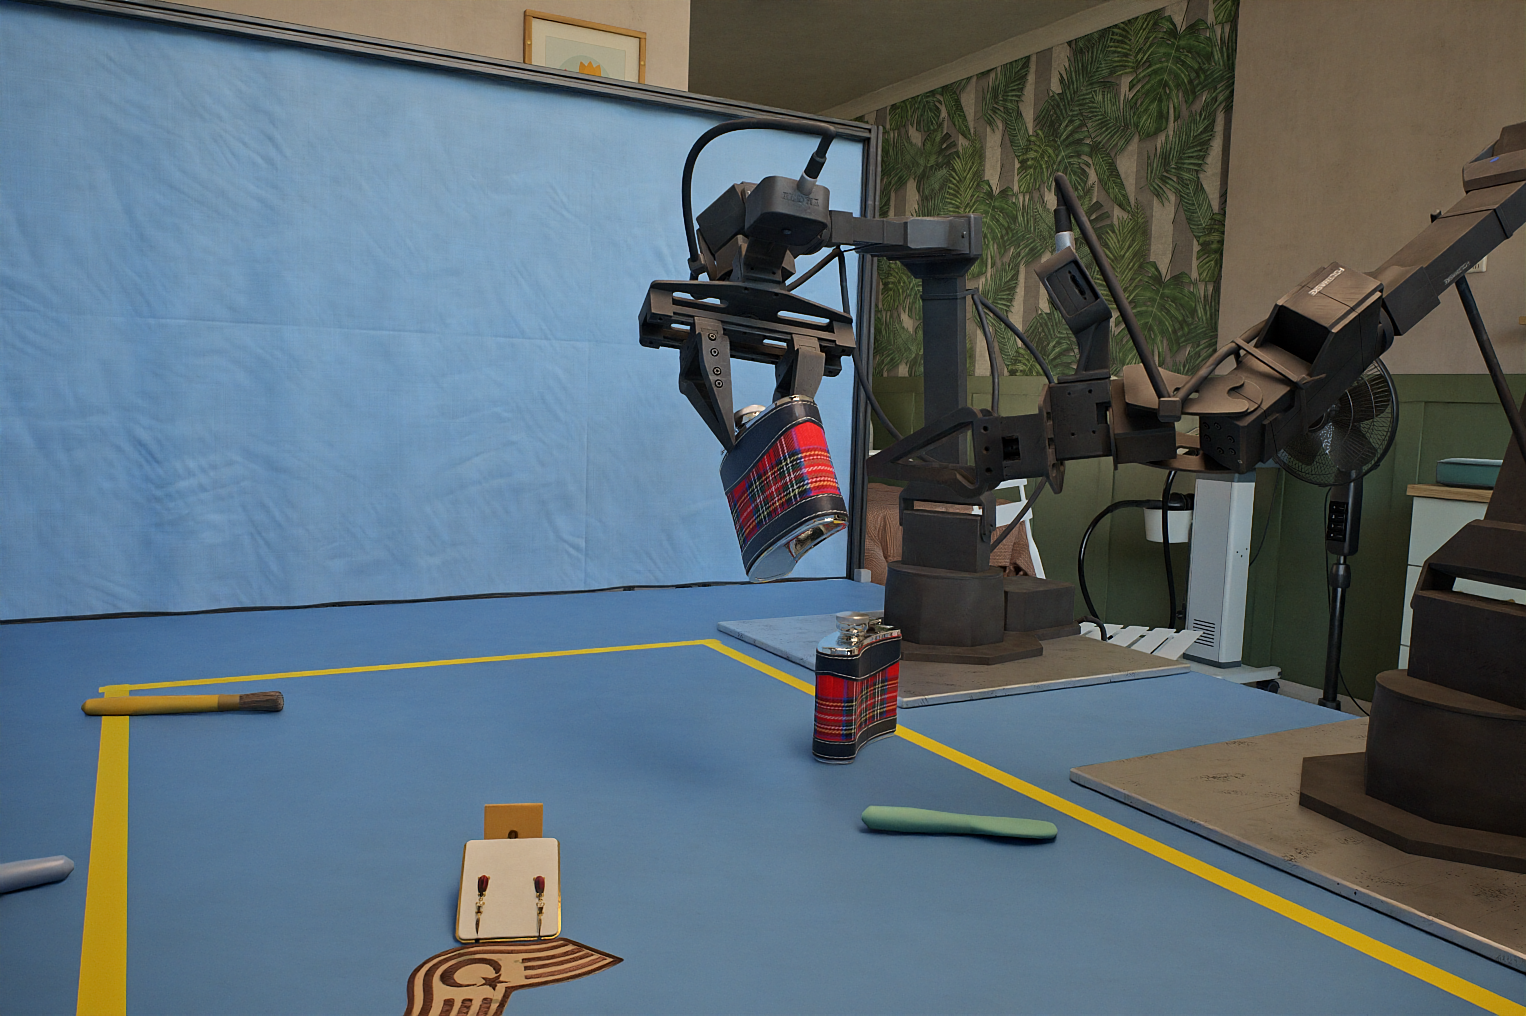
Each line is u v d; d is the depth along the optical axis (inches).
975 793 30.49
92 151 47.30
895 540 144.00
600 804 28.73
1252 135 158.83
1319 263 150.24
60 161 46.67
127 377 48.85
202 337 49.78
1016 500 208.09
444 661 43.30
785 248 30.63
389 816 27.41
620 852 25.74
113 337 48.46
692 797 29.47
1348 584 133.97
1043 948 21.78
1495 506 28.89
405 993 19.36
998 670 43.36
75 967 19.76
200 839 25.58
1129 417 26.10
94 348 48.08
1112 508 153.41
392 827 26.72
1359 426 124.47
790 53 216.27
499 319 56.43
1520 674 26.92
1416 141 138.38
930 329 46.00
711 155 61.00
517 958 20.66
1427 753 27.39
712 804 29.01
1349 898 24.37
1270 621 157.46
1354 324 24.64
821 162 27.85
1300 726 38.14
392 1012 18.75
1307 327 24.95
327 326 52.37
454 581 56.53
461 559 56.62
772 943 21.64
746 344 31.65
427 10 79.44
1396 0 140.12
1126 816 29.09
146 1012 18.44
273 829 26.33
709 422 29.76
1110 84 186.08
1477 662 28.06
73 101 46.72
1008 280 208.80
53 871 22.86
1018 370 206.93
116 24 47.25
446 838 26.18
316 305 51.96
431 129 53.61
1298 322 25.09
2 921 21.32
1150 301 179.74
